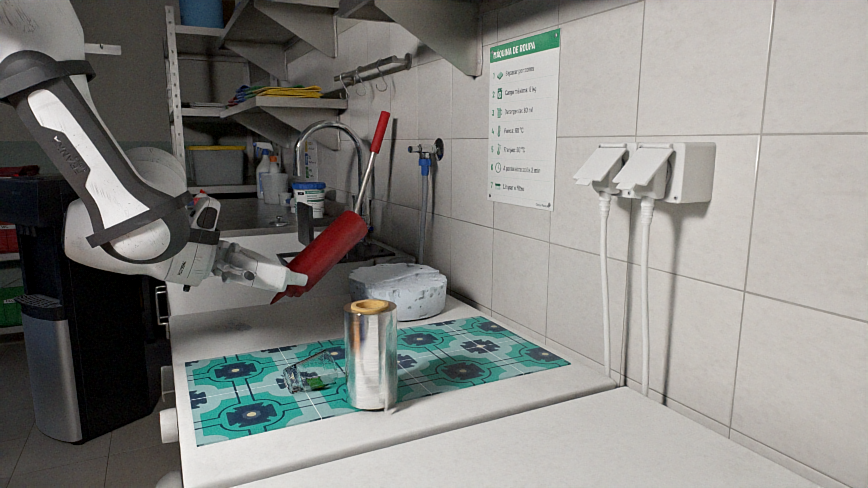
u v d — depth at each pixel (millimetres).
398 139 1520
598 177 703
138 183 615
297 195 1929
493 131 1088
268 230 1826
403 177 1508
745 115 628
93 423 2219
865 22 517
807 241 579
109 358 2250
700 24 670
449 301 1153
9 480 1961
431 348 882
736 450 594
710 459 578
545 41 926
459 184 1233
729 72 641
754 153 622
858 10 521
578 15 855
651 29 734
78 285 2121
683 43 693
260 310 1091
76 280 2113
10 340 3284
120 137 3373
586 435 625
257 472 561
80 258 714
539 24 940
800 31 568
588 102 851
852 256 542
